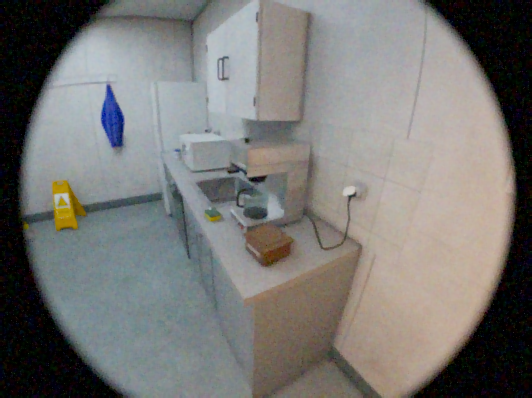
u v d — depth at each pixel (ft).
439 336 2.361
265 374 3.280
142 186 10.585
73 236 7.763
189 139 6.307
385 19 2.348
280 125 4.643
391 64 2.440
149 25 8.264
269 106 3.622
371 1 2.424
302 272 2.729
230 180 6.036
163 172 8.867
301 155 3.380
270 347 2.999
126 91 8.795
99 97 8.320
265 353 2.995
